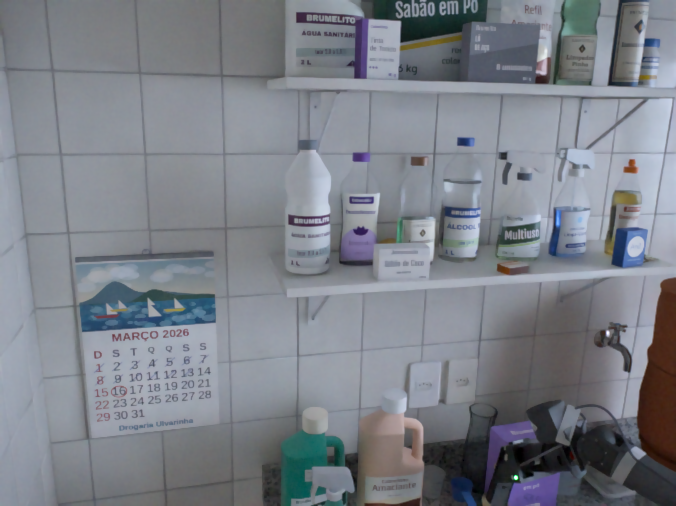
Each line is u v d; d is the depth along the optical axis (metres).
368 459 1.277
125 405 1.255
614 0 1.304
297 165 1.074
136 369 1.242
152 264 1.197
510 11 1.101
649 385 1.389
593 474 1.476
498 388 1.496
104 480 1.297
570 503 1.382
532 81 1.049
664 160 1.444
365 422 1.289
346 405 1.399
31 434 1.110
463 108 1.282
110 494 1.309
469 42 1.013
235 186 1.204
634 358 1.581
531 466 1.141
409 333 1.392
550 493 1.356
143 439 1.295
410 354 1.407
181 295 1.227
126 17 1.078
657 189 1.460
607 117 1.375
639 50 1.152
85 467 1.279
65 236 1.148
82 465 1.276
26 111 1.077
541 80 1.144
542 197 1.386
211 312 1.252
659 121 1.412
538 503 1.353
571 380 1.547
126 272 1.188
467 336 1.433
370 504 1.303
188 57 1.121
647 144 1.420
